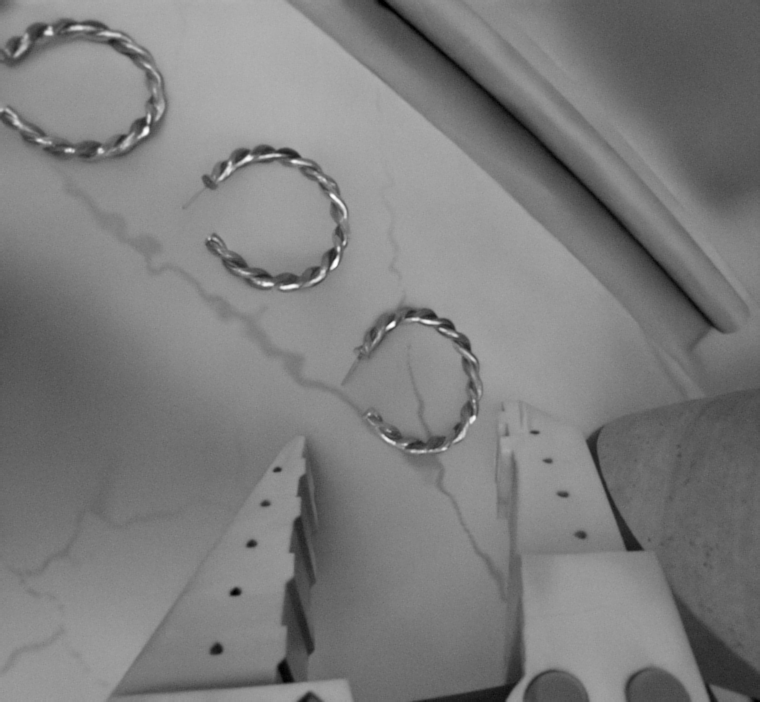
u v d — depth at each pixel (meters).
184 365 0.113
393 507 0.131
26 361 0.097
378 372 0.137
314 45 0.147
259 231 0.128
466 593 0.136
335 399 0.129
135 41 0.120
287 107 0.139
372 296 0.140
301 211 0.135
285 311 0.127
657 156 0.277
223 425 0.115
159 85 0.118
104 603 0.095
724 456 0.114
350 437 0.129
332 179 0.136
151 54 0.118
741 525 0.103
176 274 0.116
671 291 0.269
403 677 0.123
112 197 0.111
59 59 0.110
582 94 0.266
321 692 0.051
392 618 0.125
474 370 0.149
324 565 0.119
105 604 0.095
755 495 0.103
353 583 0.122
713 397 0.140
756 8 0.194
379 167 0.150
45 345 0.099
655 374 0.197
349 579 0.121
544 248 0.178
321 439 0.125
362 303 0.138
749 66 0.214
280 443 0.120
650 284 0.259
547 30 0.247
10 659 0.084
